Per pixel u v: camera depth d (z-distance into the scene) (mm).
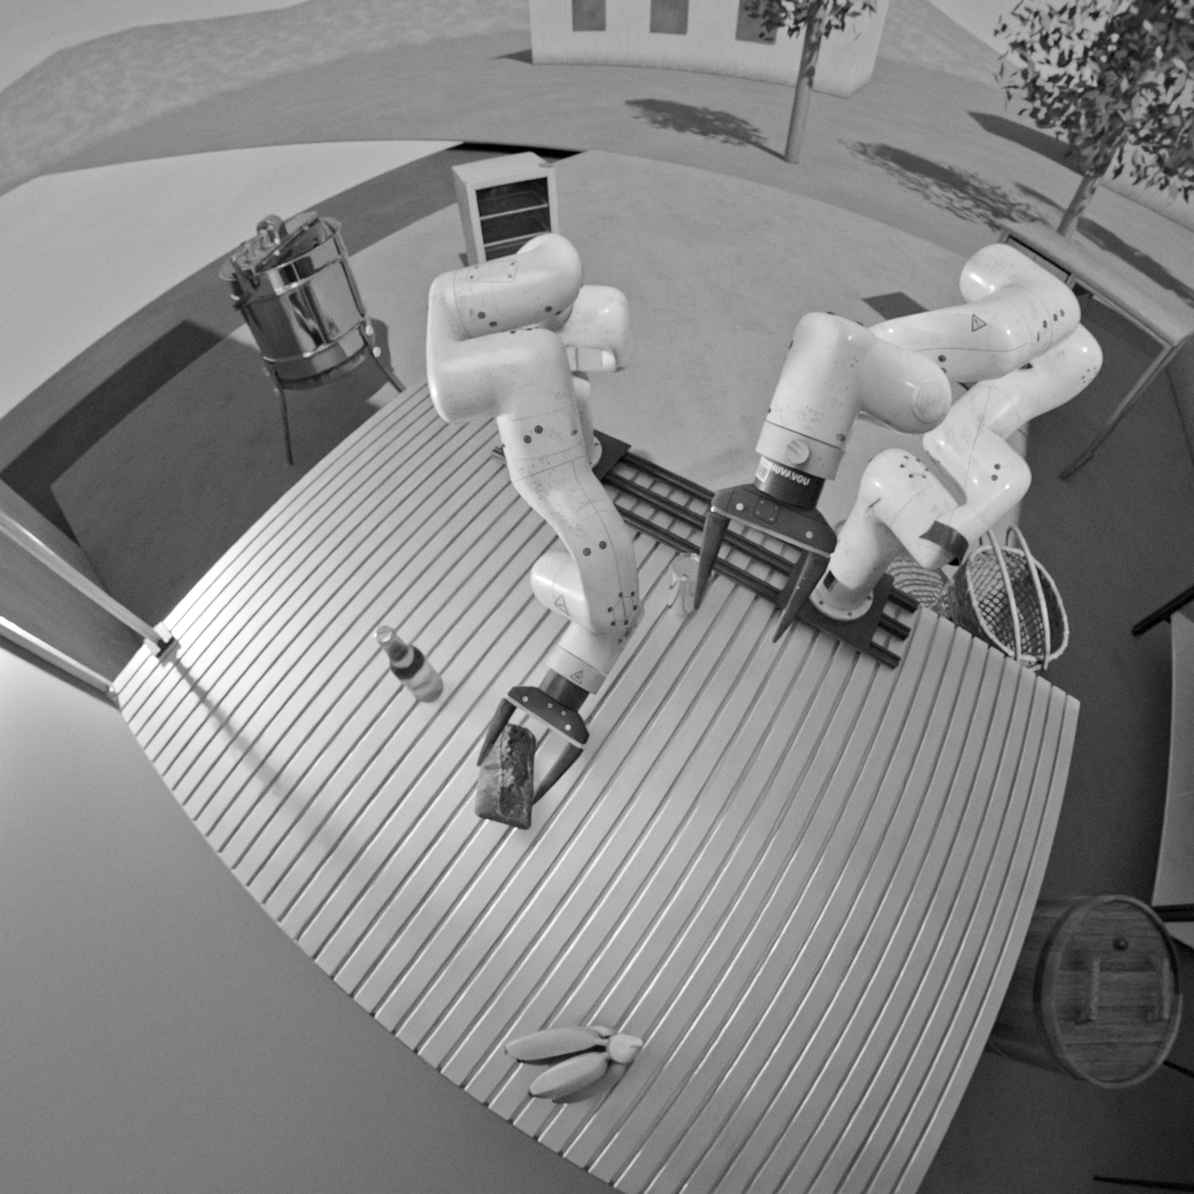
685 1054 563
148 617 1892
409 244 3610
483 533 993
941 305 3226
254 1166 235
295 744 776
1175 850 1173
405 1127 389
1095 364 467
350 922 643
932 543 598
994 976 584
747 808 741
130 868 451
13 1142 135
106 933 334
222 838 688
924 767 761
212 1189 196
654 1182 468
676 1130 507
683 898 677
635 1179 470
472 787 758
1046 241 1887
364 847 708
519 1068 551
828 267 3391
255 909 617
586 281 3140
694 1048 567
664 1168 478
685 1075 548
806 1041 573
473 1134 444
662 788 758
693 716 814
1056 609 1443
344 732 791
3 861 289
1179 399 2882
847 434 404
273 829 704
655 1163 482
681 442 2351
